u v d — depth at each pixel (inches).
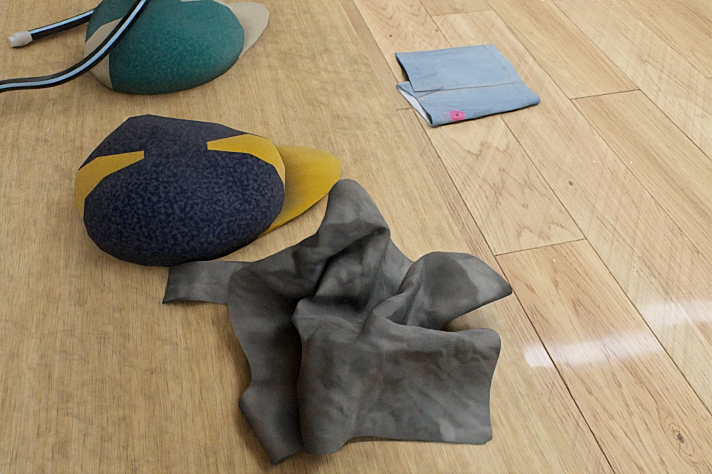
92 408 19.96
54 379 20.64
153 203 22.83
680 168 42.12
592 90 48.19
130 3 32.03
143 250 23.41
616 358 31.94
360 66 33.67
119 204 22.82
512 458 19.03
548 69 50.12
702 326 33.37
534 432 19.61
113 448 19.07
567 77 49.37
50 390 20.37
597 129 44.92
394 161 28.37
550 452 19.18
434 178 41.09
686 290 35.01
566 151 43.15
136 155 24.48
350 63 33.85
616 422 29.56
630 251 36.94
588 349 32.28
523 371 21.08
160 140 24.36
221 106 31.03
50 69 33.01
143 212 22.80
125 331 21.95
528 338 32.69
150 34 30.42
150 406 20.03
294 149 28.28
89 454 18.94
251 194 24.34
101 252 24.42
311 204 25.89
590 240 37.49
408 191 27.03
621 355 32.07
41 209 25.97
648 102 47.25
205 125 26.82
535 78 49.22
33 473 18.53
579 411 29.95
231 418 19.78
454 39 53.08
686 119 45.81
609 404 30.19
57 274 23.64
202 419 19.75
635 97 47.67
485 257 36.47
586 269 35.94
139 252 23.51
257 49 34.68
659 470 28.04
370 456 19.01
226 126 27.65
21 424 19.57
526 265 36.08
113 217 22.83
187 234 23.06
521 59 51.08
